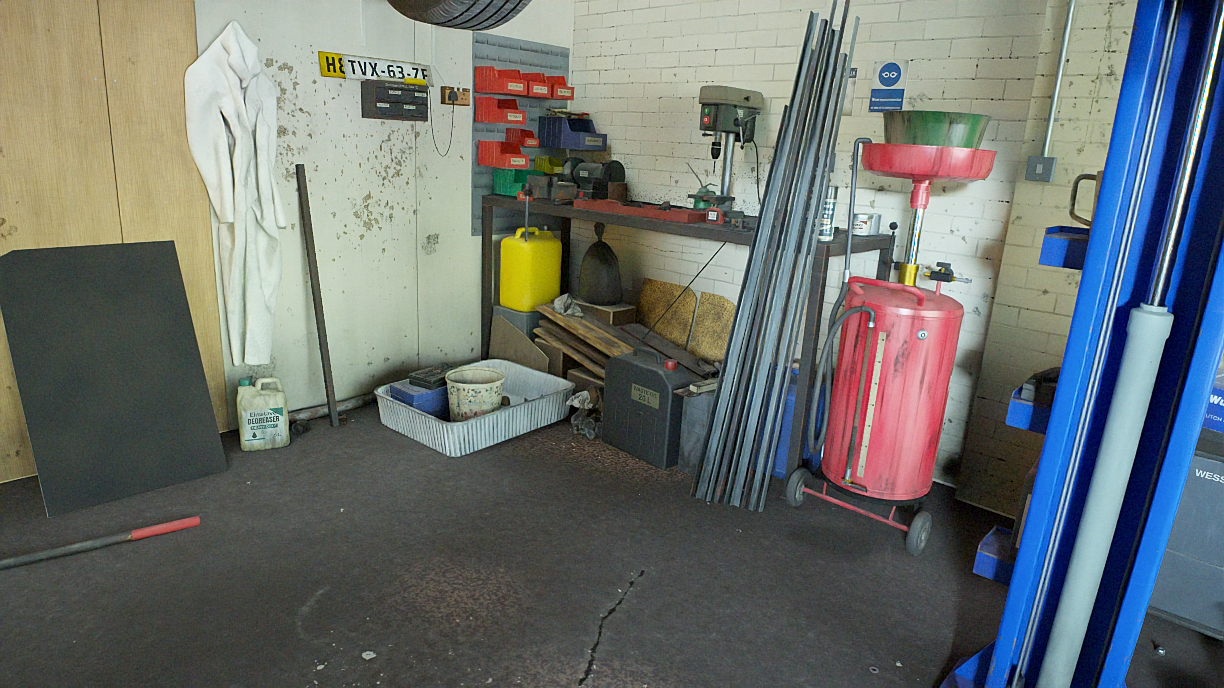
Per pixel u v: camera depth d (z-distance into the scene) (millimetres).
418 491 2757
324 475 2839
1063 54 2404
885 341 2397
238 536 2376
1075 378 1481
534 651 1922
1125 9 2279
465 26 1641
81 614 1940
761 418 2708
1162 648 2021
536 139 3876
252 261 2999
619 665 1887
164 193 2791
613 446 3258
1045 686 1662
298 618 1993
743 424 2744
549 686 1799
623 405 3166
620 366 3143
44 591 2023
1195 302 1454
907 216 2989
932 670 1921
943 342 2381
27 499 2510
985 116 2233
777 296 2680
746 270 2750
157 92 2695
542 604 2123
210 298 3004
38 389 2444
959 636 2066
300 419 3325
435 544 2404
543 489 2831
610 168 3831
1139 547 1446
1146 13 1300
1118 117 1358
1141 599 1455
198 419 2780
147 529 2324
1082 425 1530
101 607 1975
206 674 1760
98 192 2628
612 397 3211
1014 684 1710
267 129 2869
